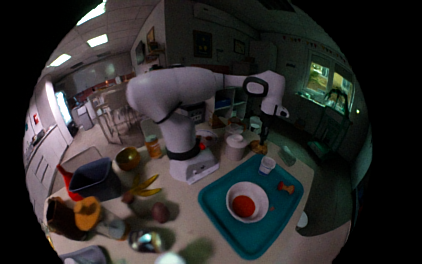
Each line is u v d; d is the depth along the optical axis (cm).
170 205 35.8
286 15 52.8
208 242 26.1
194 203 36.4
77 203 14.2
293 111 230.3
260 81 33.6
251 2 57.5
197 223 30.9
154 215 28.0
